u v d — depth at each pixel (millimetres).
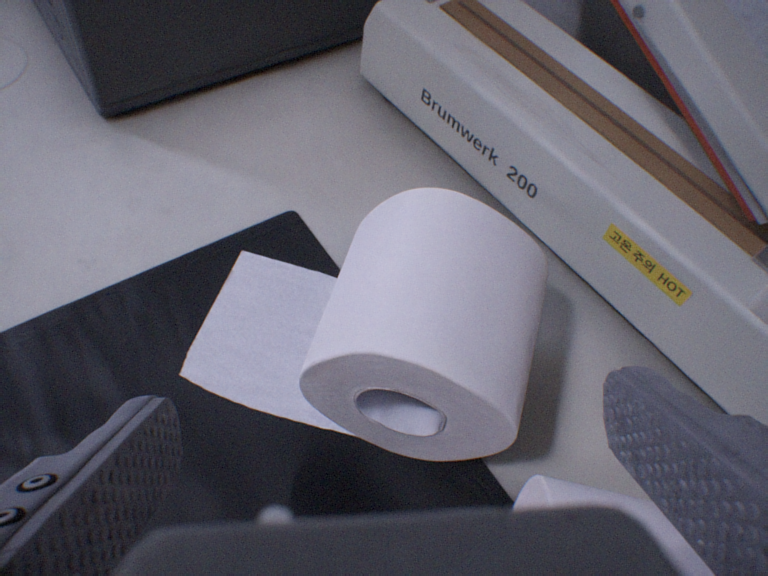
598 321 313
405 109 368
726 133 247
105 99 341
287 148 357
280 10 361
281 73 392
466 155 344
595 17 413
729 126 245
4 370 268
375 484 258
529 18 349
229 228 322
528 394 288
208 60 359
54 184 327
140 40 327
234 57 368
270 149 355
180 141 352
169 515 243
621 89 322
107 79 333
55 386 266
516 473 267
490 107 311
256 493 251
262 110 372
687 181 287
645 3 248
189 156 347
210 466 255
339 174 350
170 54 343
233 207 330
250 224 325
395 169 356
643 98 320
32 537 104
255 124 365
